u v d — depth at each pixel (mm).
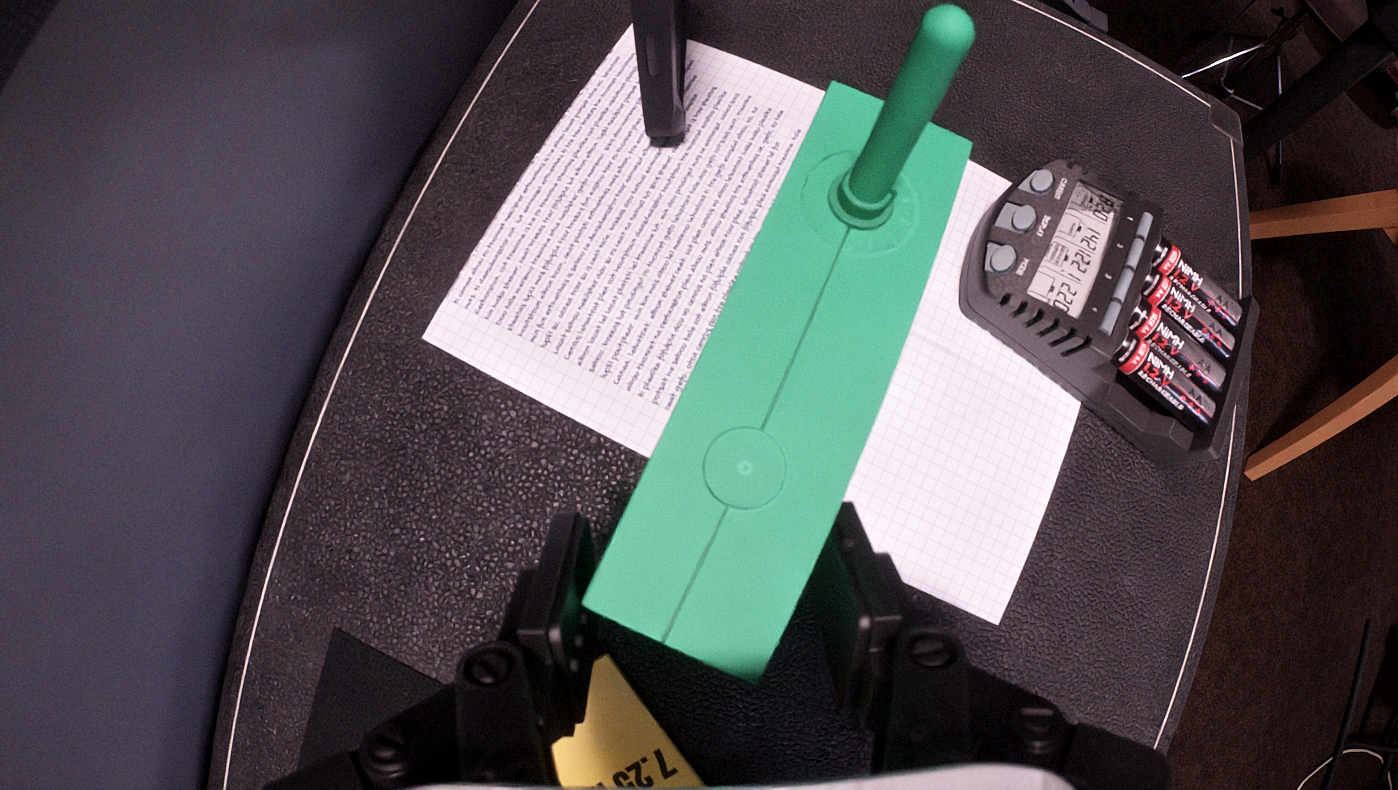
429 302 213
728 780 181
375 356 210
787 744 183
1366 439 750
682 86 222
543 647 97
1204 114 230
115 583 156
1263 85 907
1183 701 179
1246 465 750
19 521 110
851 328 126
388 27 213
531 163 223
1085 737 76
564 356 208
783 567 117
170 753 189
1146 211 180
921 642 93
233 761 179
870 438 202
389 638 190
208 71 139
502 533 197
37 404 113
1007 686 86
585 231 217
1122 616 187
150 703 177
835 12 237
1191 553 191
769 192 219
